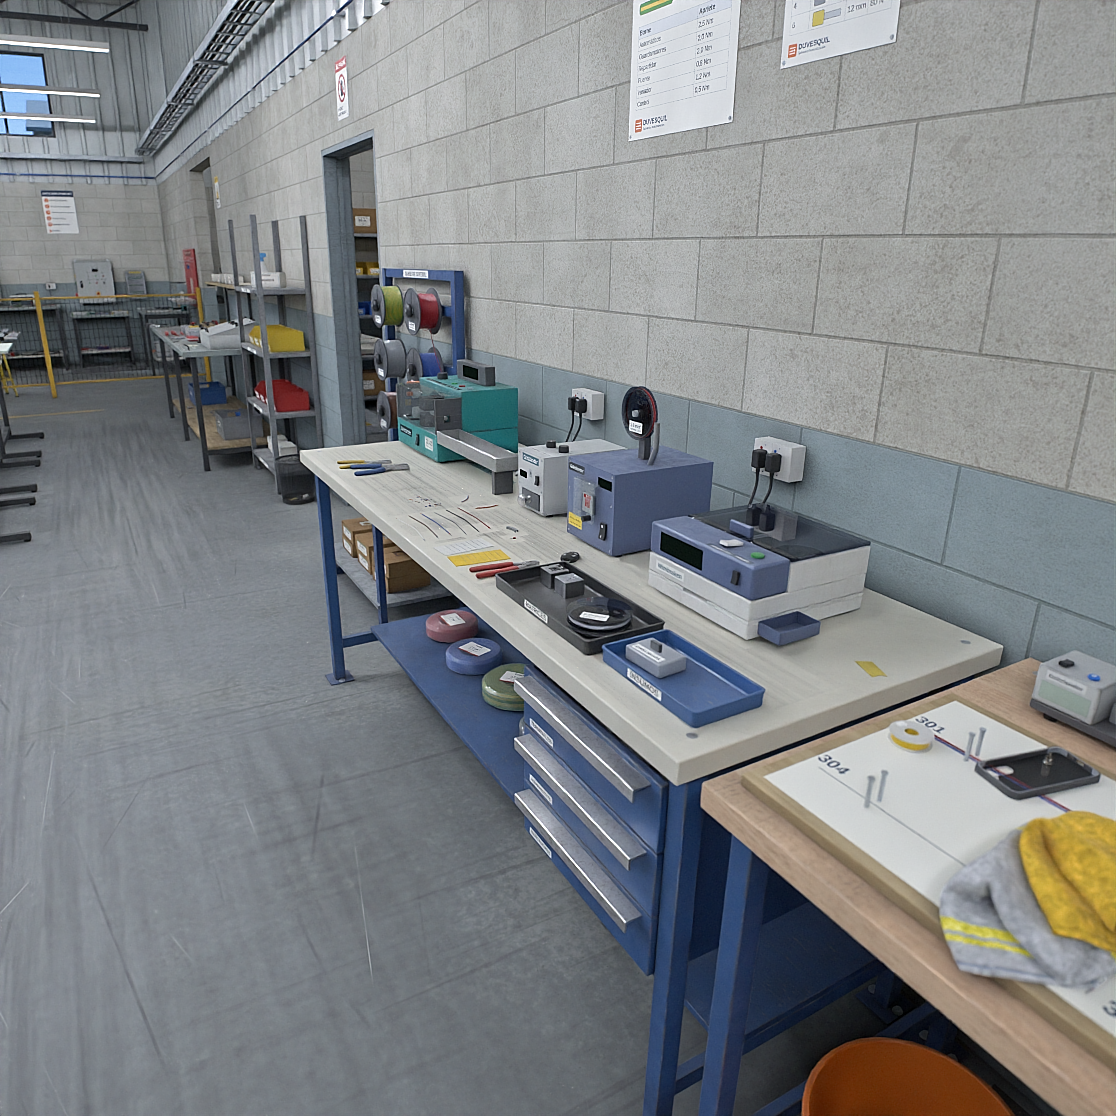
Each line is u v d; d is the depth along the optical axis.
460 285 3.185
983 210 1.372
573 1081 1.611
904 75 1.453
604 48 2.204
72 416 8.270
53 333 12.059
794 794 1.019
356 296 4.958
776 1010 1.557
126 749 2.685
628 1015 1.759
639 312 2.269
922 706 1.225
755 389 1.926
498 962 1.892
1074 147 1.226
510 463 2.312
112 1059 1.628
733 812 1.023
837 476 1.754
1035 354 1.338
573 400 2.525
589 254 2.436
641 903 1.327
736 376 1.975
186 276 10.632
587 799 1.411
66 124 11.327
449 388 2.720
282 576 4.168
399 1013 1.756
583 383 2.585
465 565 1.816
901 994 1.805
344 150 4.375
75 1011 1.732
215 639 3.473
